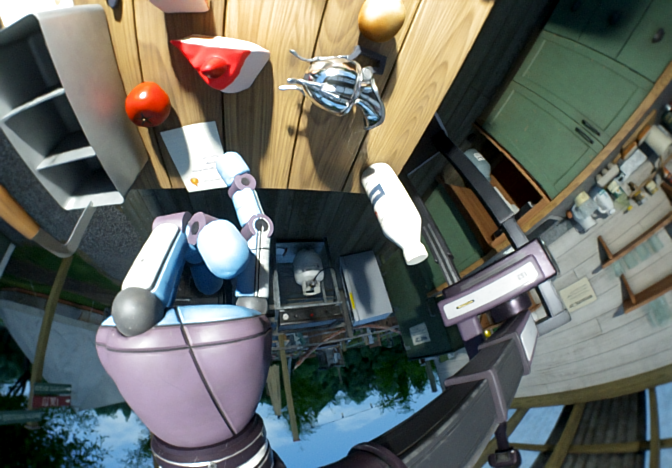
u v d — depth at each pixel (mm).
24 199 743
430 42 211
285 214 1793
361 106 250
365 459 96
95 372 2888
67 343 2323
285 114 290
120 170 204
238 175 130
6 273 1262
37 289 1938
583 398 563
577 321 796
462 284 734
